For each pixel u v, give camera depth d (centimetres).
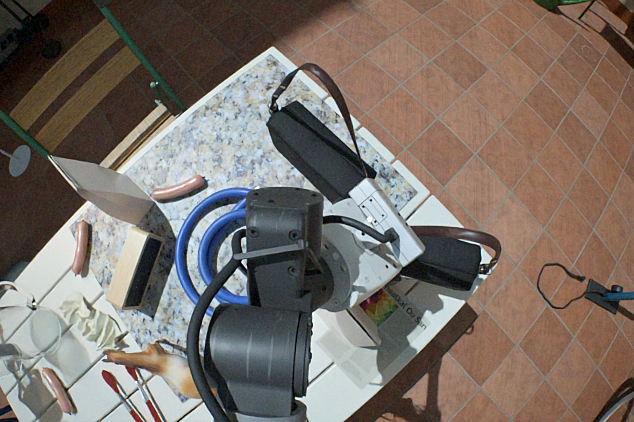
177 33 164.4
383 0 167.7
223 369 15.9
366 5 166.7
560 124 146.4
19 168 144.5
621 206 133.6
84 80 158.9
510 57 157.3
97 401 51.8
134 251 52.7
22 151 147.3
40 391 51.6
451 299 56.9
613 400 102.7
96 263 59.2
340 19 163.7
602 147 142.7
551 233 131.2
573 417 107.4
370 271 30.4
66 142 148.2
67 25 173.6
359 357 54.6
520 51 158.8
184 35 163.7
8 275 123.4
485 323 122.2
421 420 112.5
